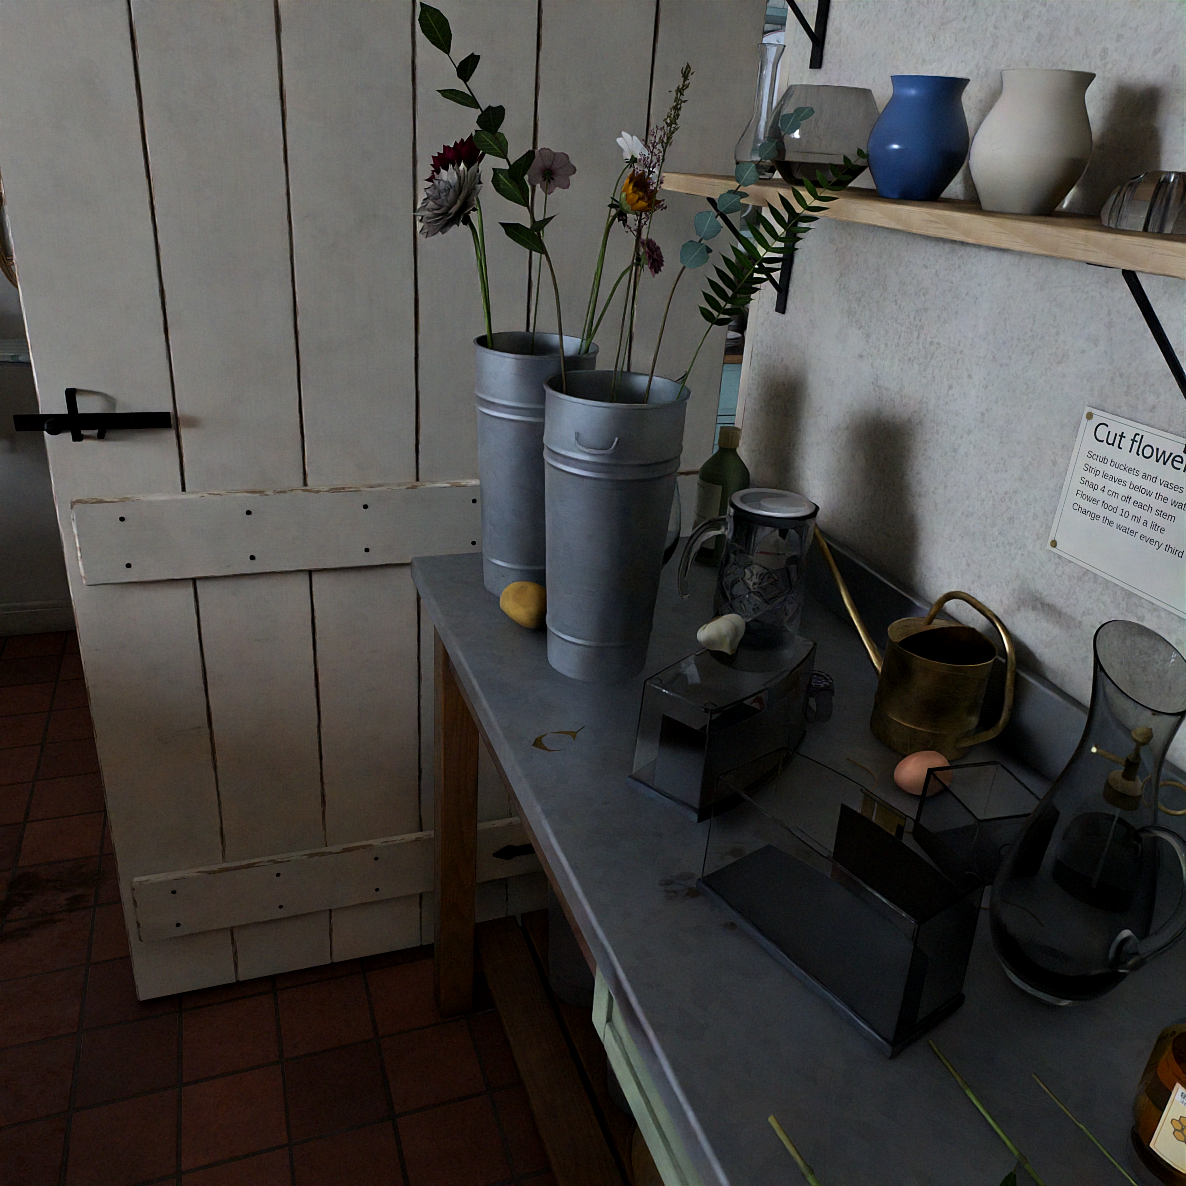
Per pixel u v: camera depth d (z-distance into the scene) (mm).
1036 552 1075
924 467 1233
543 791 985
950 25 1128
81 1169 1513
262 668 1597
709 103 1457
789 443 1518
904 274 1236
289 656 1603
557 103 1389
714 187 1251
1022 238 793
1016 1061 727
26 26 1168
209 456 1434
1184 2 866
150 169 1267
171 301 1336
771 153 1119
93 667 1507
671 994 762
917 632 1068
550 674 1198
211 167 1287
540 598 1275
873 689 1216
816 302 1419
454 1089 1675
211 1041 1732
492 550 1364
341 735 1694
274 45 1254
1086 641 1023
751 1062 711
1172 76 882
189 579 1499
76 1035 1727
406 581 1615
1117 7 927
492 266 1452
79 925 1955
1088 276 982
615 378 1168
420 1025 1789
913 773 1000
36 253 1264
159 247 1306
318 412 1458
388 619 1633
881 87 1247
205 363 1381
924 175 1011
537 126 1395
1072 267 999
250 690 1606
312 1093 1652
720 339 1618
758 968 792
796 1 1402
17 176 1225
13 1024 1739
